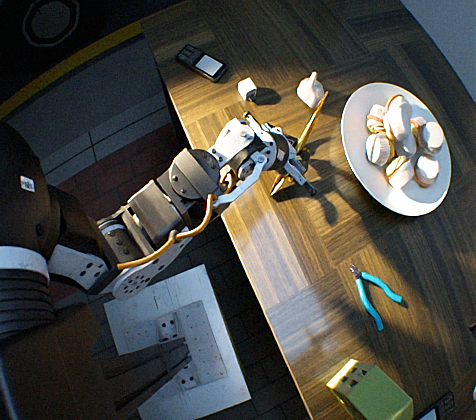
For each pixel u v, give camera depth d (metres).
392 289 0.559
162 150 1.499
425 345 0.527
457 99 0.684
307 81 0.630
